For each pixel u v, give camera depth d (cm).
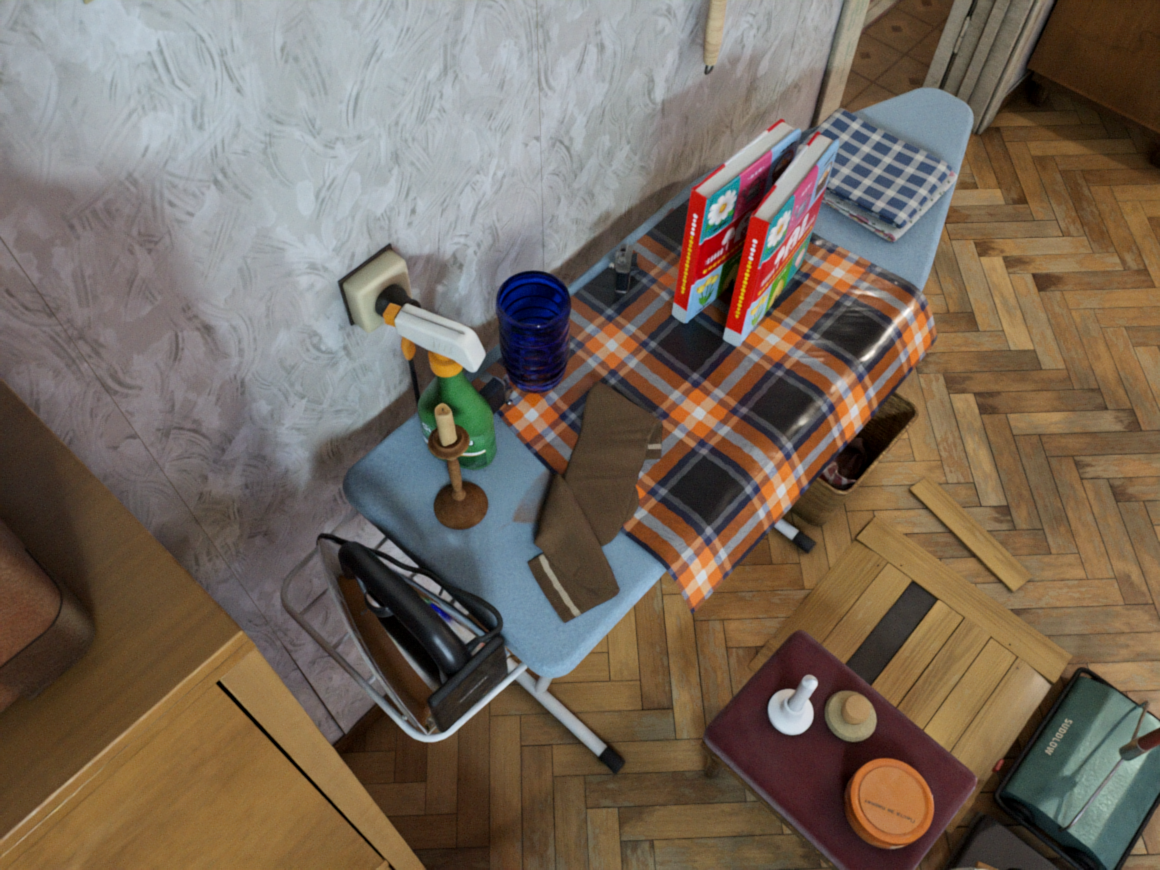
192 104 73.9
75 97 66.6
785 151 110.8
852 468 203.0
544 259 128.0
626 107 121.0
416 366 119.9
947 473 208.8
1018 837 167.6
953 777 150.2
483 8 91.4
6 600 35.3
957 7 241.9
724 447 112.5
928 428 214.6
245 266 88.0
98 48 65.8
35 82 64.0
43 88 64.6
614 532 106.8
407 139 94.2
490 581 104.2
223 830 52.7
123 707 39.8
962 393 219.4
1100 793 168.1
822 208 132.3
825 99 165.1
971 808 173.7
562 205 123.4
